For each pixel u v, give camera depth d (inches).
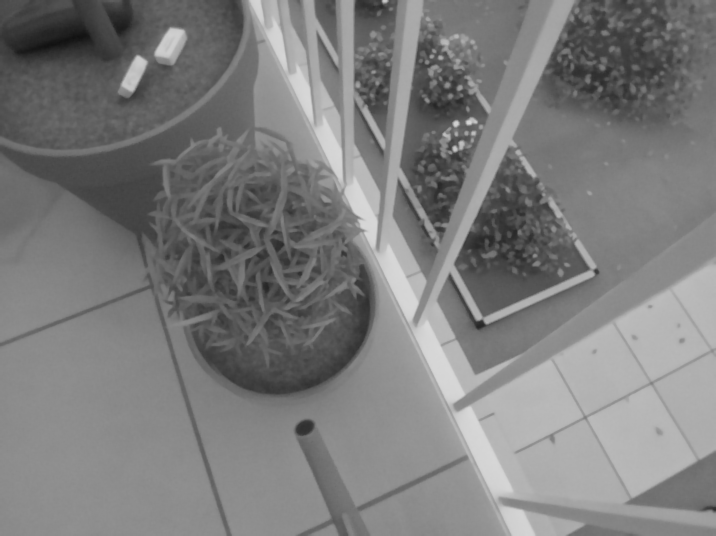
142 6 22.96
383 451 25.56
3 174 31.86
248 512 24.40
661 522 9.71
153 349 27.51
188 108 20.61
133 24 22.50
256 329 13.48
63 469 25.04
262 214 13.33
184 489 24.77
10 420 25.93
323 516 24.36
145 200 23.04
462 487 24.90
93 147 19.85
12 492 24.56
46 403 26.30
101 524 24.08
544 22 7.64
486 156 11.06
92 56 21.75
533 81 8.99
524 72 8.63
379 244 24.56
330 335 21.39
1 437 25.59
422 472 25.17
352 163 25.23
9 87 21.09
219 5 22.96
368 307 21.88
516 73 8.83
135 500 24.53
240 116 22.89
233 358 20.98
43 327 27.96
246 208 13.56
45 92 20.96
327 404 26.45
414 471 25.19
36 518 24.12
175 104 20.69
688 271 6.78
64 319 28.16
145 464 25.20
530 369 13.15
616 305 8.63
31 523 24.02
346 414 26.26
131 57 21.71
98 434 25.73
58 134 20.10
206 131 20.44
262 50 35.98
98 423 25.95
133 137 20.04
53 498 24.49
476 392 18.53
